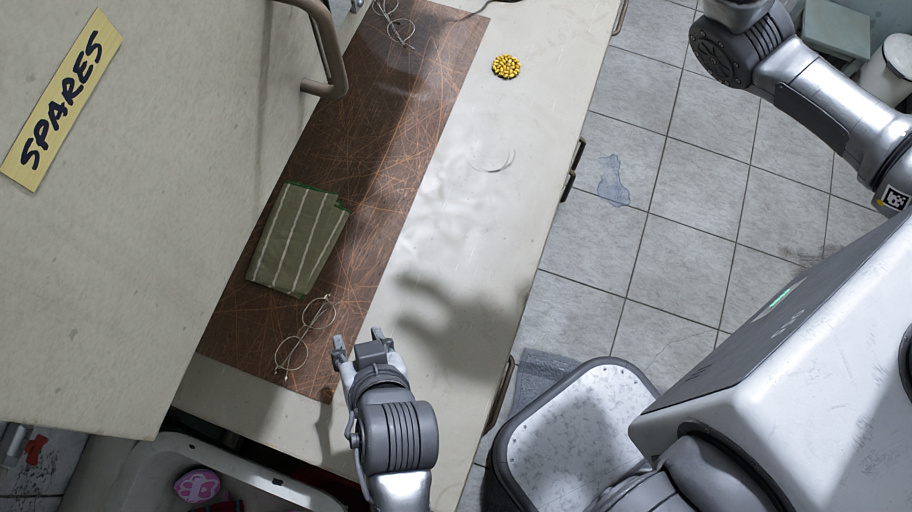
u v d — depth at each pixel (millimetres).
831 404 372
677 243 1905
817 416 370
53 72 213
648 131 2041
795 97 618
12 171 208
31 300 240
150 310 336
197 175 340
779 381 378
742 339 551
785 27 635
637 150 2015
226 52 325
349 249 945
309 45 423
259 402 866
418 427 575
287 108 425
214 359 885
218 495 1051
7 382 238
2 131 198
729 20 616
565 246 1896
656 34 2183
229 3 311
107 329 300
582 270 1870
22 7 188
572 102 1043
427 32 1087
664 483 418
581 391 1480
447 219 966
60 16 206
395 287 928
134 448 915
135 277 312
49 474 840
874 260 416
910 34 1954
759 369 393
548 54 1077
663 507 401
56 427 280
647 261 1883
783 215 1945
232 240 410
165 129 296
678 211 1943
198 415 858
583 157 2002
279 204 957
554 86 1054
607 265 1877
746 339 533
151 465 928
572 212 1935
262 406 864
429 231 959
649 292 1850
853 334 388
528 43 1084
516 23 1099
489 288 929
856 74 2068
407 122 1023
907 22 1917
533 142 1015
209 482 1027
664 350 1790
